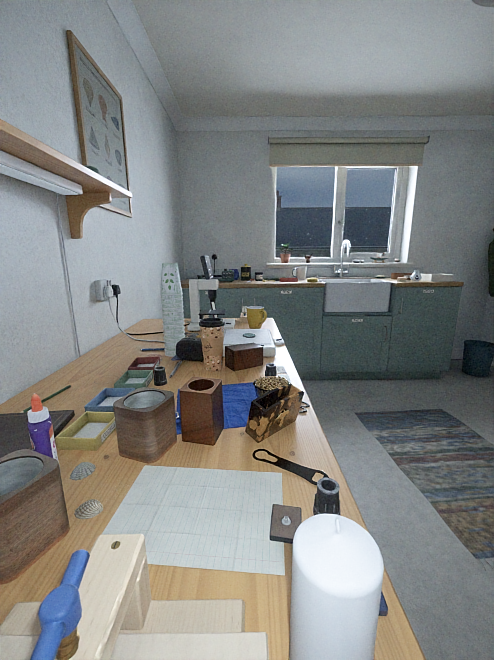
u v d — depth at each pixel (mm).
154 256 2108
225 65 1995
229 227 3018
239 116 2715
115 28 1498
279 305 2578
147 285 1954
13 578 339
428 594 1019
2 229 792
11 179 824
